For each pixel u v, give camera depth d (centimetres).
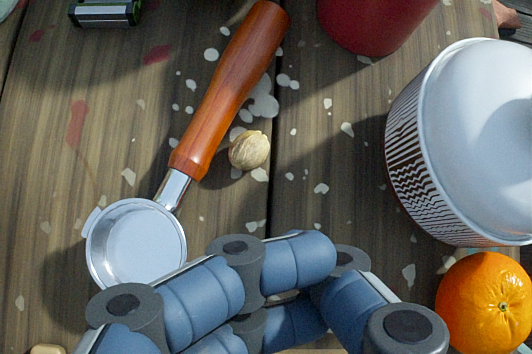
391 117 23.2
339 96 27.7
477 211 17.9
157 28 26.9
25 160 23.7
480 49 18.7
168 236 22.9
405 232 26.4
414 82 21.4
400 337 8.0
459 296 21.9
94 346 6.4
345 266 11.1
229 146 25.9
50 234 23.0
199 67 26.7
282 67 27.6
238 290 9.3
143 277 23.4
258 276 9.9
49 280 22.4
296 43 28.1
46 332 21.7
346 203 26.2
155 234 22.8
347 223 25.9
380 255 25.8
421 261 26.1
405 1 21.6
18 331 21.4
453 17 30.9
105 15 24.8
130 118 25.3
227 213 25.0
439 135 18.2
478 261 22.7
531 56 18.6
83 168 24.2
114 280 21.6
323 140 26.9
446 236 21.5
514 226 17.5
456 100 17.8
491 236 18.4
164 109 25.8
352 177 26.6
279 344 10.9
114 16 25.0
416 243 26.3
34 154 23.9
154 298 8.0
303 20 28.6
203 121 23.3
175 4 27.5
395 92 28.5
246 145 23.7
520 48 18.8
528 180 16.8
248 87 24.5
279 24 25.1
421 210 21.3
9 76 24.6
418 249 26.2
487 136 17.0
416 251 26.2
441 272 26.1
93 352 6.3
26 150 23.8
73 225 23.4
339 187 26.3
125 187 24.4
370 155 27.1
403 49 29.4
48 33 25.7
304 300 11.6
